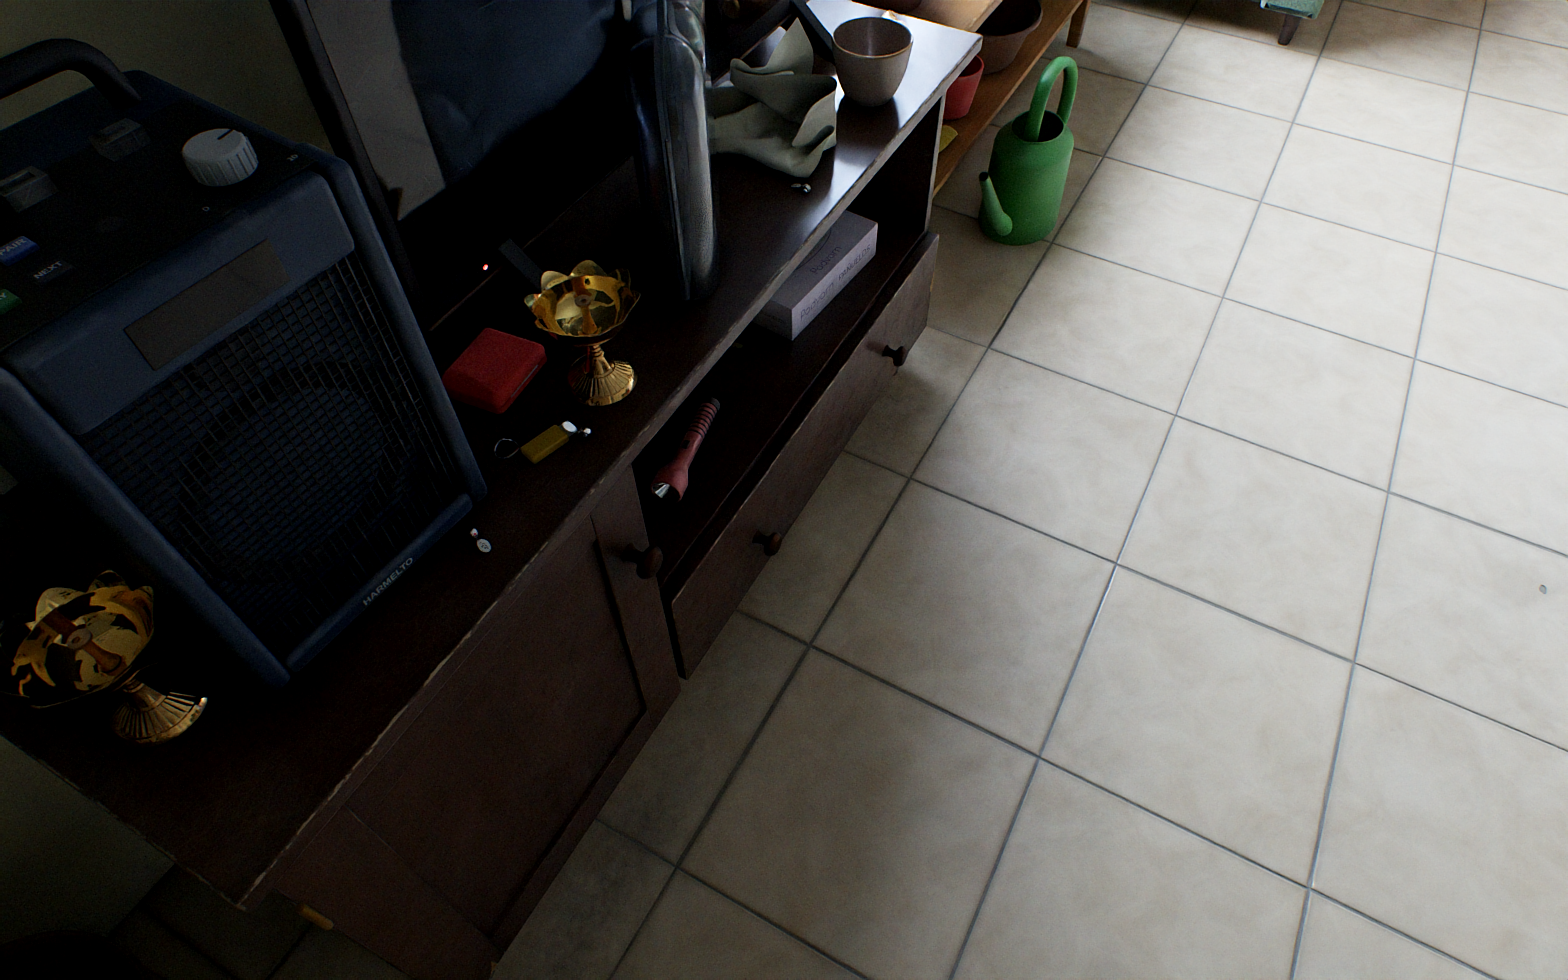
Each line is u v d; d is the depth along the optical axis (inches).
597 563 33.21
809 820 45.43
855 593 53.31
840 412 51.69
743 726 48.36
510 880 36.85
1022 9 78.24
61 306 16.80
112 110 20.85
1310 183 77.82
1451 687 49.95
